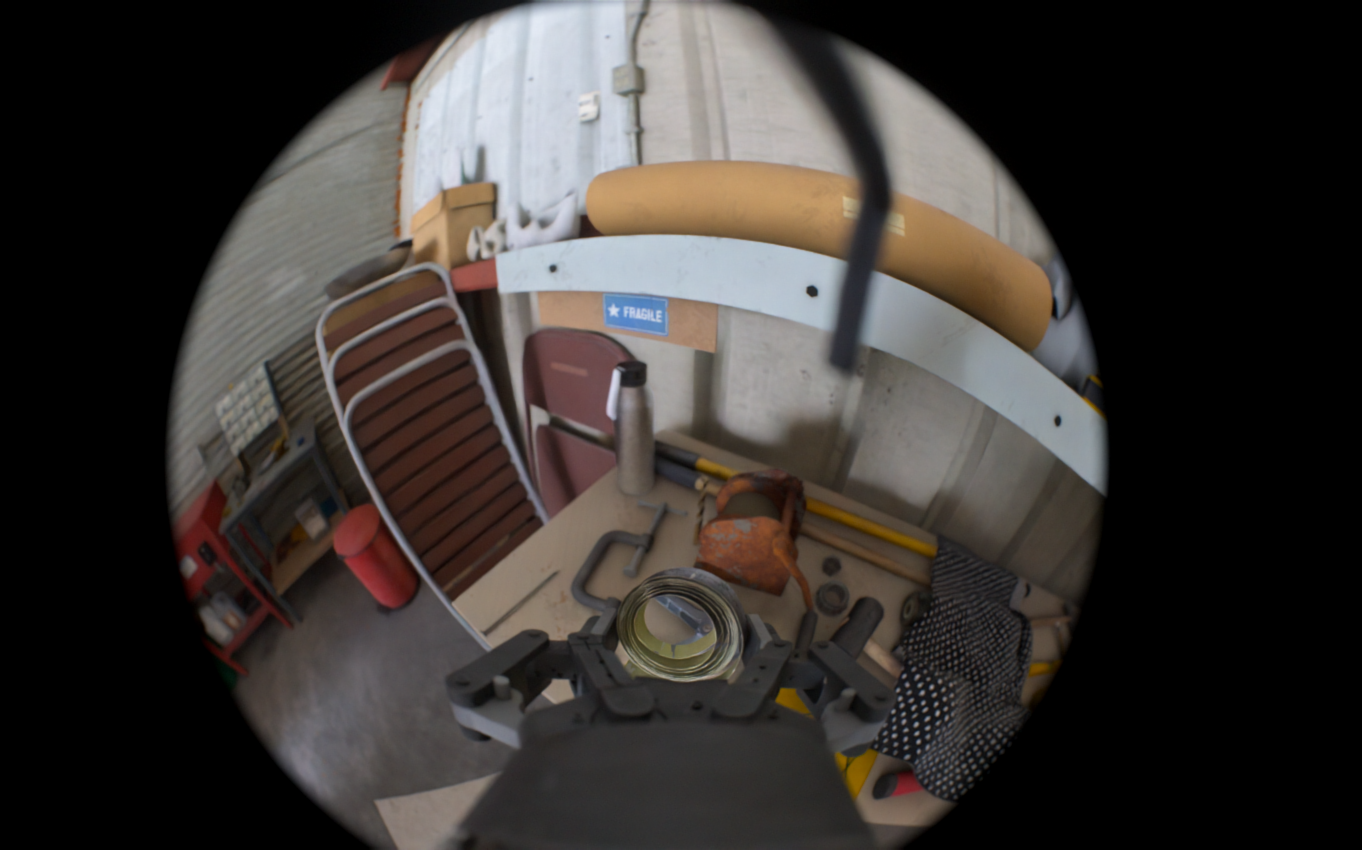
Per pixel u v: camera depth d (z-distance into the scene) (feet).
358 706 2.148
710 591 0.447
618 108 1.307
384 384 1.989
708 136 1.312
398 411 2.213
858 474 1.970
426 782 1.608
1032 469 0.841
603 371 2.756
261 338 2.223
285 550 3.167
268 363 2.465
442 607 3.917
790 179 0.626
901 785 0.352
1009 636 0.566
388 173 2.828
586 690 0.317
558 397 3.204
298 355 3.222
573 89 1.249
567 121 1.535
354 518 3.284
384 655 3.030
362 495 5.466
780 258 0.753
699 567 1.559
